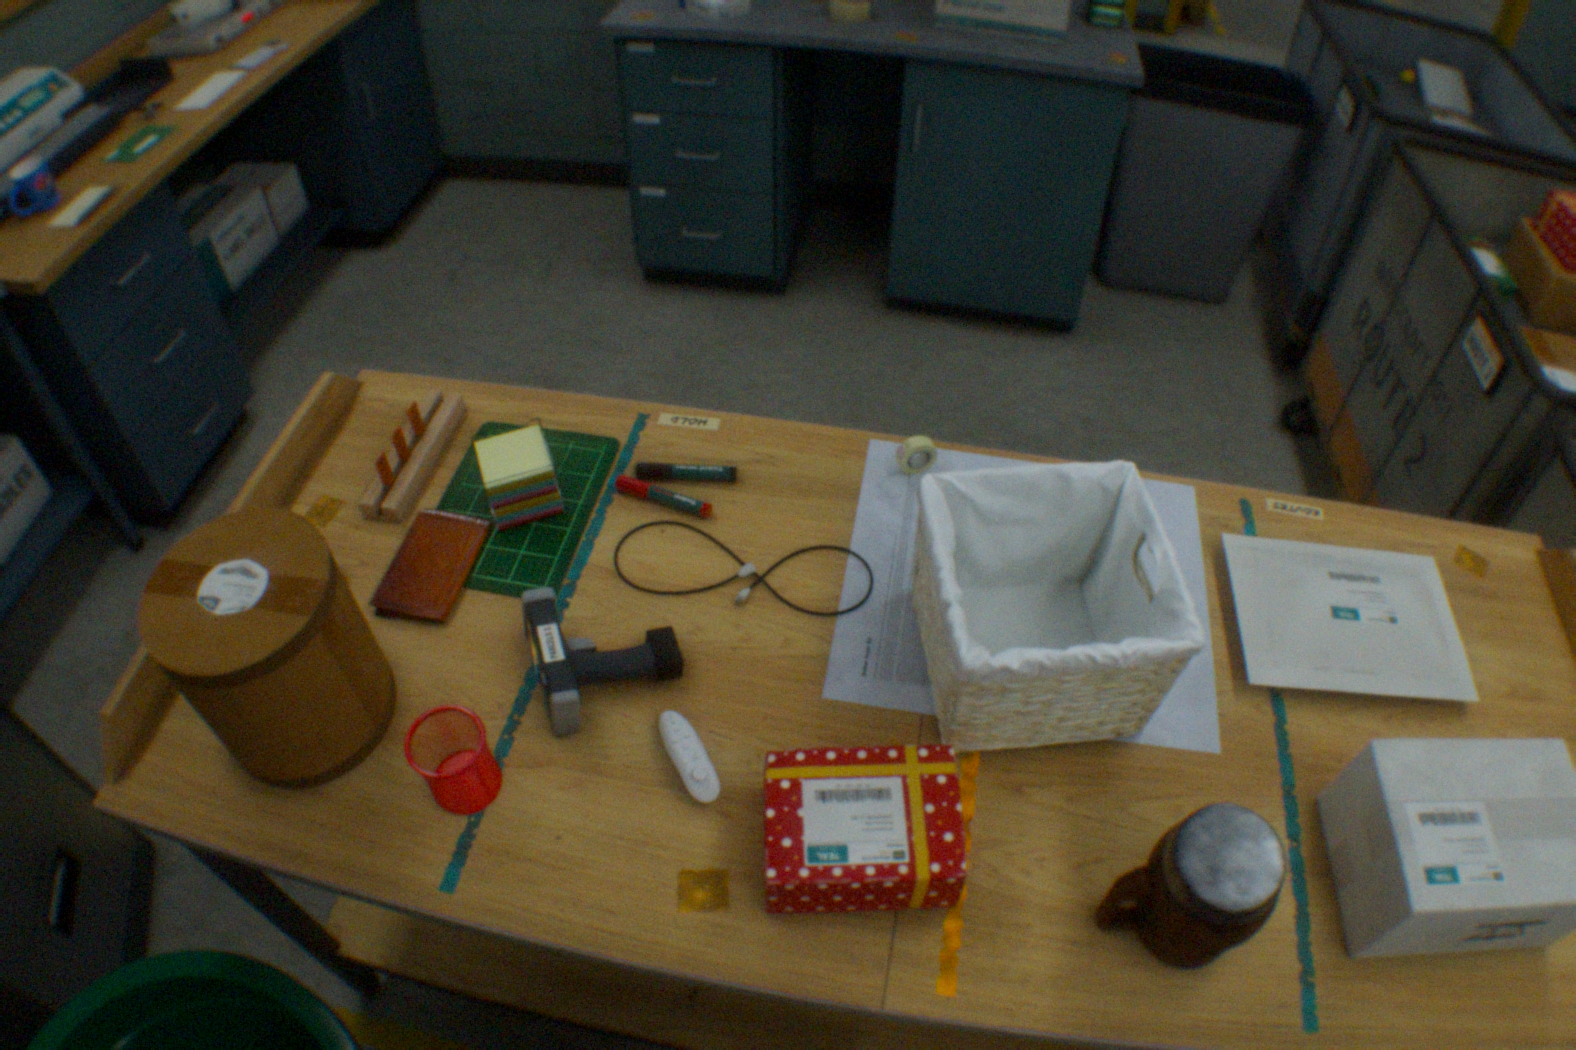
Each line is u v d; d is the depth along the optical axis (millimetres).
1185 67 2751
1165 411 2760
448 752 1090
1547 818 871
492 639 1208
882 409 2753
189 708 1129
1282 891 979
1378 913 879
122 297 2086
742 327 2996
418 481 1368
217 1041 1346
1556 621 1208
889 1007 916
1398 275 2062
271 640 913
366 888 989
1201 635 955
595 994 1512
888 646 1202
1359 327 2253
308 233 3074
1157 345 2961
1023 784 1078
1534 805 882
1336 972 915
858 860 930
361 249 3334
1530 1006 866
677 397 2786
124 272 2077
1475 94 2819
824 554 1298
